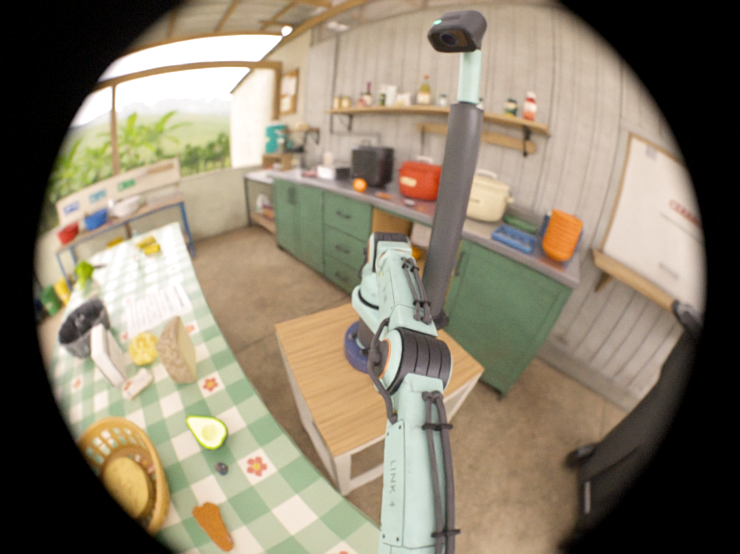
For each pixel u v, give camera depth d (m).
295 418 1.120
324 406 0.486
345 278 1.910
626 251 0.881
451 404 0.687
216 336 0.606
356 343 0.597
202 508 0.223
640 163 0.638
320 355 0.610
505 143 1.218
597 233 1.008
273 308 1.856
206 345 0.571
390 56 1.459
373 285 0.485
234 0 0.996
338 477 0.517
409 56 1.367
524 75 0.927
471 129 0.279
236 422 0.409
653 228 0.695
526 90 0.974
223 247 2.702
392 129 1.788
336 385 0.537
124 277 0.776
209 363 0.524
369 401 0.507
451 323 1.328
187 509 0.213
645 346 0.848
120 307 0.614
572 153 0.958
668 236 0.617
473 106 0.260
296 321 0.709
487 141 1.296
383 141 1.891
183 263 0.923
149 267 0.869
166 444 0.311
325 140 2.389
